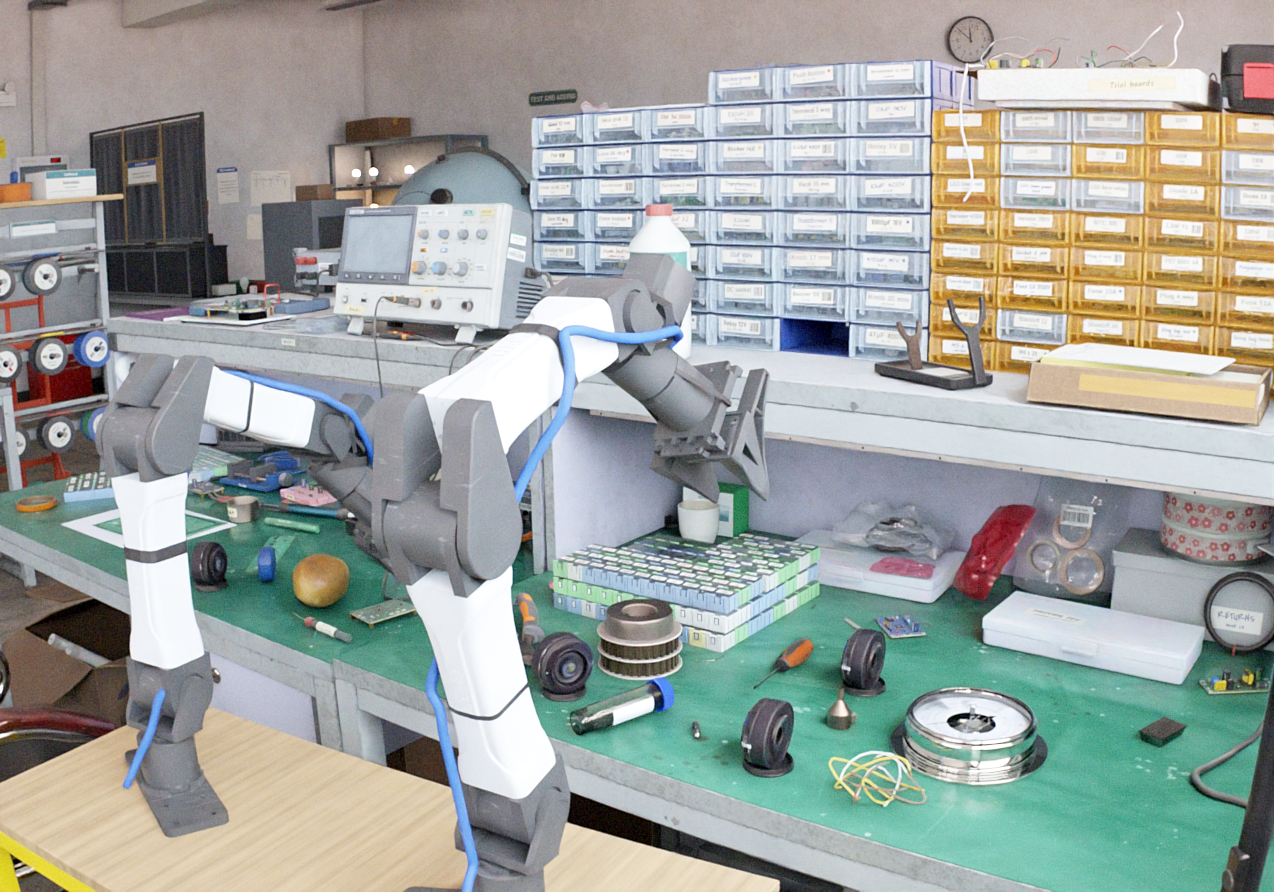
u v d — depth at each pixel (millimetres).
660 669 1350
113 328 2384
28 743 1893
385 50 9794
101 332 4428
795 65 1585
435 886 991
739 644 1440
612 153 1771
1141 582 1427
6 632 3535
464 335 1791
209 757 1220
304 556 1833
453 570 789
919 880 964
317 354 1964
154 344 2289
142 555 1080
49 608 3774
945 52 6924
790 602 1542
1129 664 1296
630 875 1012
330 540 1918
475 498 774
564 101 8742
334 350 1932
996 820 1005
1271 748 556
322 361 1958
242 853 1031
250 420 1193
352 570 1765
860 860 995
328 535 1946
